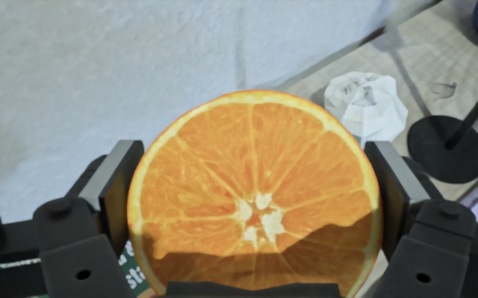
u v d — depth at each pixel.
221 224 0.114
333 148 0.112
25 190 0.252
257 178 0.113
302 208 0.112
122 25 0.206
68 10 0.182
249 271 0.113
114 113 0.250
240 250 0.113
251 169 0.113
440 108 0.318
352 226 0.111
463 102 0.321
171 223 0.115
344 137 0.112
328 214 0.112
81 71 0.212
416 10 0.396
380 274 0.251
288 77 0.344
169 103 0.275
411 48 0.353
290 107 0.113
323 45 0.340
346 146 0.112
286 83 0.349
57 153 0.246
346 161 0.111
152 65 0.239
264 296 0.071
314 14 0.299
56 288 0.063
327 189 0.112
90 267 0.067
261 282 0.113
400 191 0.100
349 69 0.341
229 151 0.114
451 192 0.280
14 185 0.243
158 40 0.228
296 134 0.113
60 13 0.181
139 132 0.278
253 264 0.113
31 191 0.256
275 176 0.113
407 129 0.308
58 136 0.236
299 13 0.287
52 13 0.178
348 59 0.347
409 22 0.370
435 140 0.297
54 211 0.088
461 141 0.296
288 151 0.113
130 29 0.211
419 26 0.368
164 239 0.115
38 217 0.089
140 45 0.223
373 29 0.372
